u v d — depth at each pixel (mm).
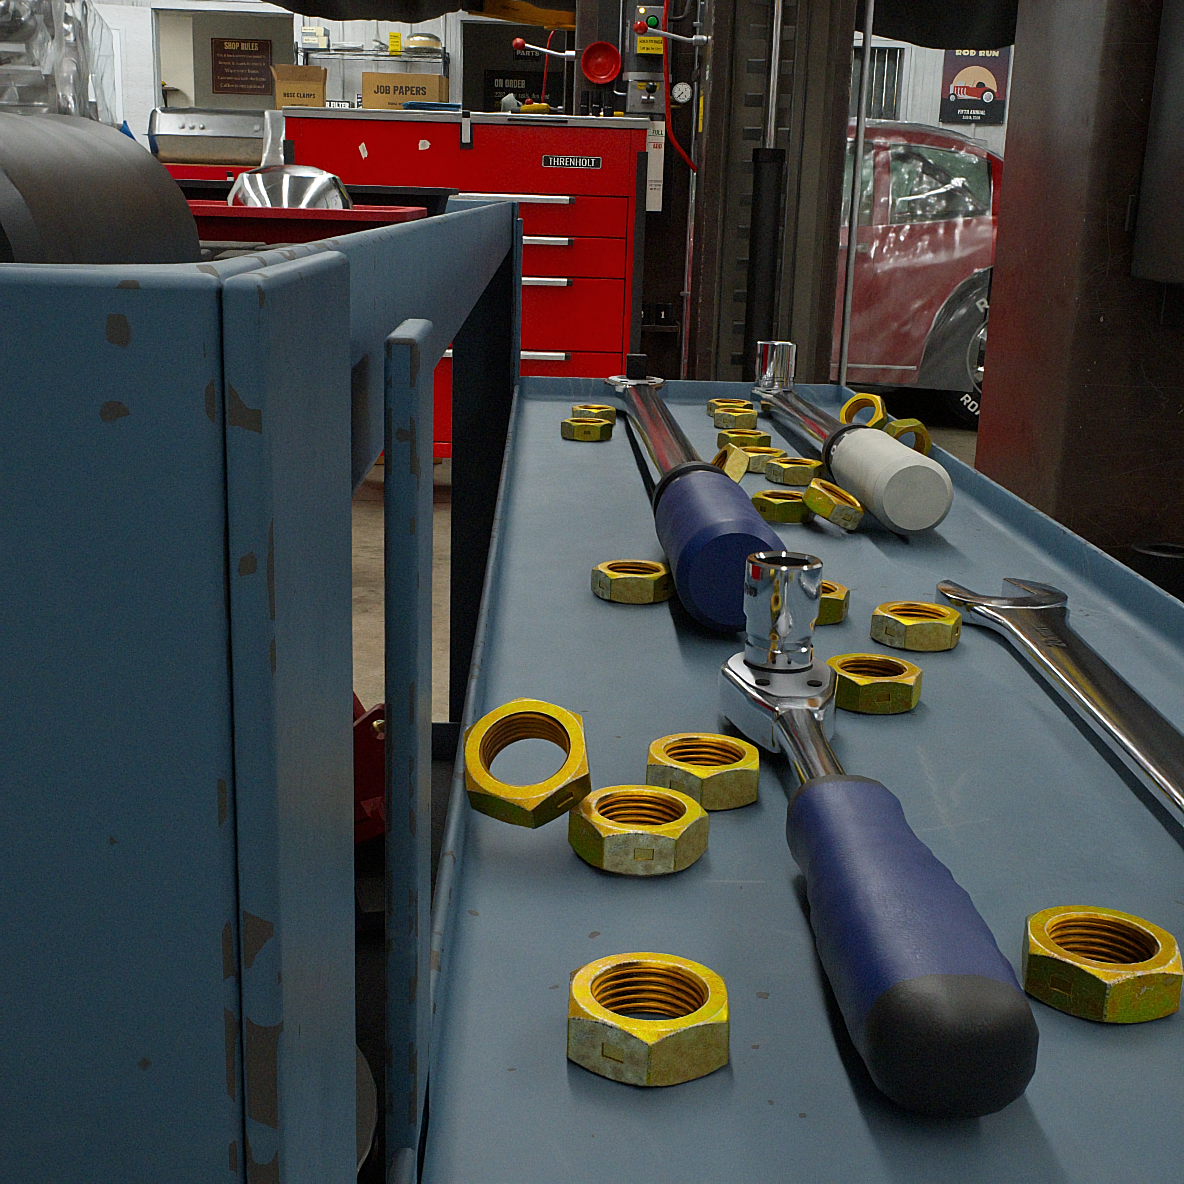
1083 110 1354
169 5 10209
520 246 947
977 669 455
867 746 387
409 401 171
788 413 867
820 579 387
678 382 1020
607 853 305
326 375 125
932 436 6432
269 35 11520
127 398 98
